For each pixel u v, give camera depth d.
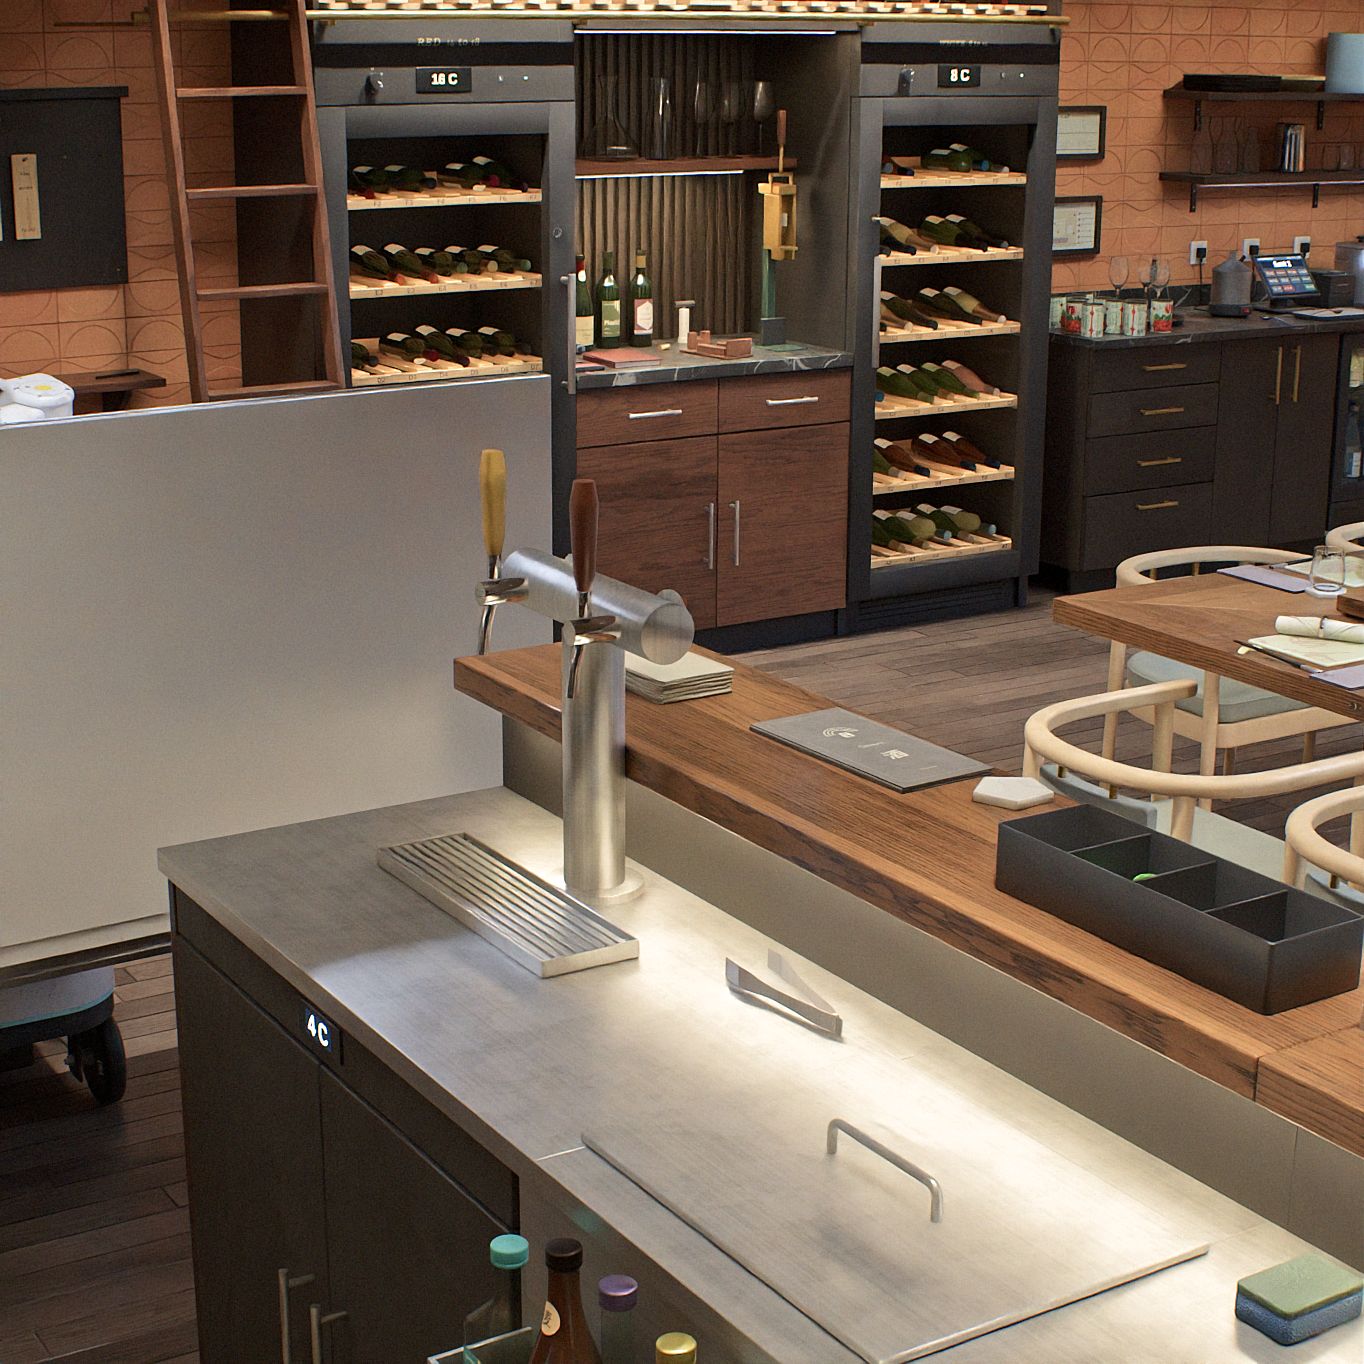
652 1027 2.543
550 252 6.774
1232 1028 2.093
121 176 6.639
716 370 7.176
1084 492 8.114
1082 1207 2.138
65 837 3.259
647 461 7.131
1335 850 3.769
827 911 2.682
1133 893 2.246
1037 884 2.367
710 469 7.260
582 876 2.902
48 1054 4.589
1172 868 2.373
